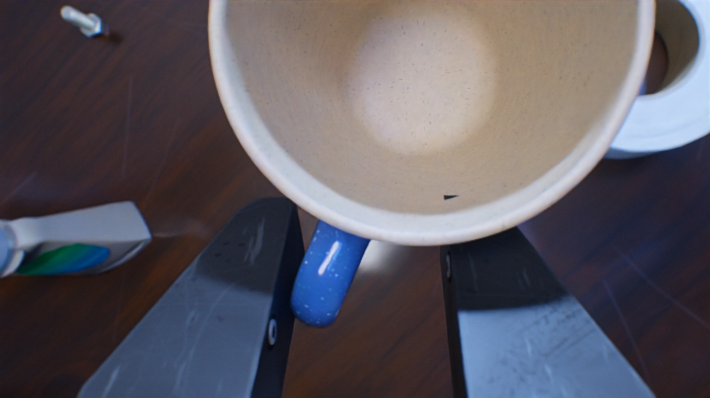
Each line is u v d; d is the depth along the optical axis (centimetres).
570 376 9.9
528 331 10.7
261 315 11.3
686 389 40.5
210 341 10.9
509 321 10.9
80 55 49.2
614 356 10.2
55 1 49.8
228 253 12.8
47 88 49.5
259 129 11.5
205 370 10.3
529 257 12.3
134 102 48.2
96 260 43.2
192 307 11.6
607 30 11.2
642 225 41.5
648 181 41.5
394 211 12.7
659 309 41.0
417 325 43.6
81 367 47.8
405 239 10.7
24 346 48.7
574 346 10.4
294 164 12.1
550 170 11.3
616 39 10.7
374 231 10.7
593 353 10.3
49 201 49.0
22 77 49.9
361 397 44.0
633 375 9.9
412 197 14.7
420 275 43.8
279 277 12.4
